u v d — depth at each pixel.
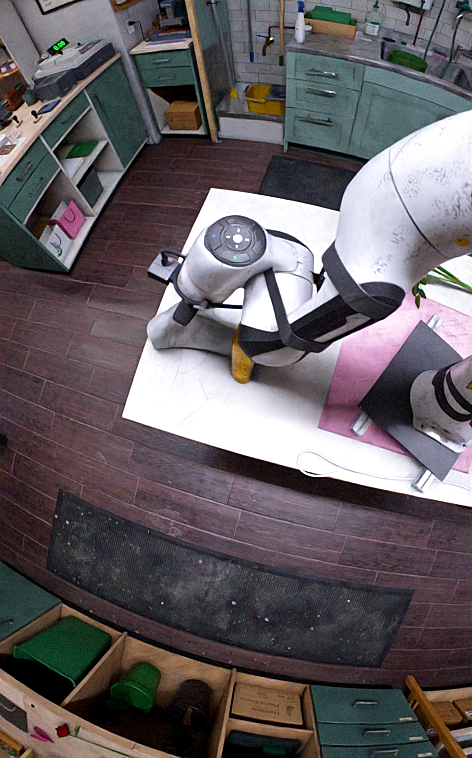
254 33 1.397
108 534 1.575
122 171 1.927
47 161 1.243
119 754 0.556
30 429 1.711
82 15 0.863
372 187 0.211
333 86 1.330
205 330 0.723
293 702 1.153
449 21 0.840
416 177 0.174
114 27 1.002
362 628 1.405
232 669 1.353
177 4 1.001
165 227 1.910
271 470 1.608
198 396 0.796
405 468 0.737
